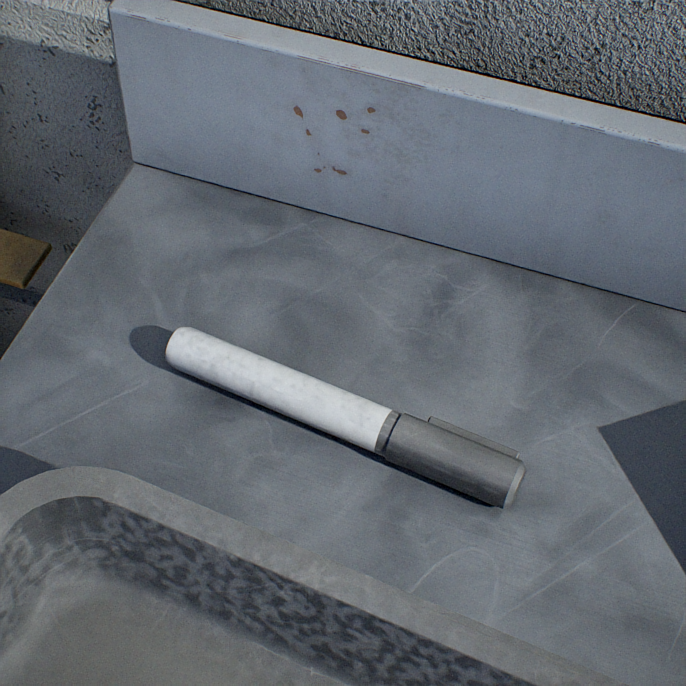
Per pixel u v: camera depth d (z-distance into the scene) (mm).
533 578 393
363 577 348
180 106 473
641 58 429
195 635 375
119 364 444
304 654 366
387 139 448
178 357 430
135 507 361
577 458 422
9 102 566
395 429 407
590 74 442
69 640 373
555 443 426
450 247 481
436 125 435
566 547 401
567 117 414
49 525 367
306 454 421
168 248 480
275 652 369
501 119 422
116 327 455
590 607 387
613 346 454
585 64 439
